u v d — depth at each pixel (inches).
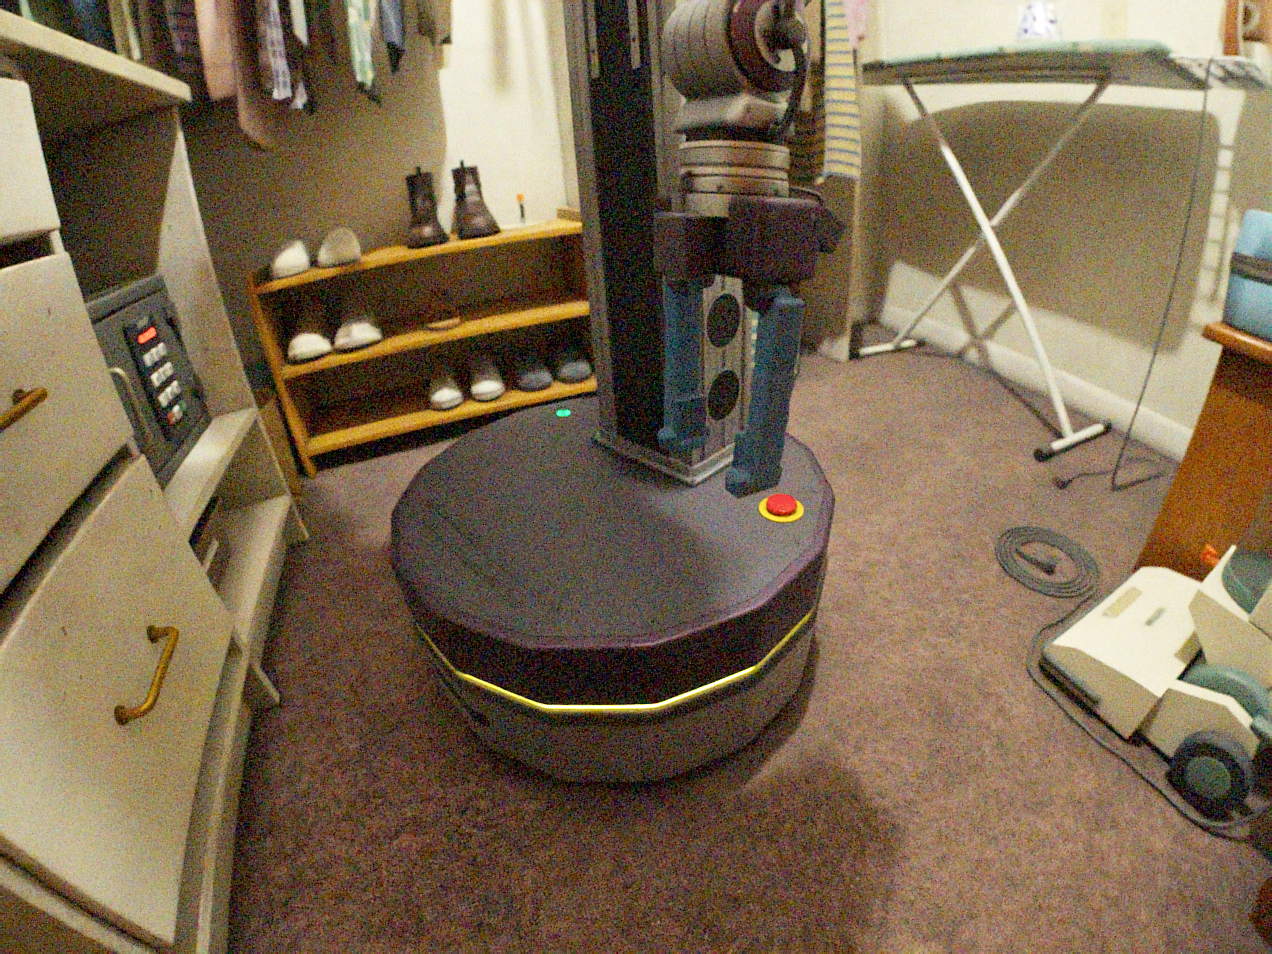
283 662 29.26
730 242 10.96
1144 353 42.84
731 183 10.58
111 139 22.66
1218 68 21.80
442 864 19.47
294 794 21.84
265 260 48.97
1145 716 19.35
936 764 21.77
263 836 19.74
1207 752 15.87
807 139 49.18
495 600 19.21
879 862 18.37
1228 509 22.90
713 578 19.57
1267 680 14.97
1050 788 19.43
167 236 26.92
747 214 10.32
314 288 52.35
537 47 48.84
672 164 18.71
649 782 22.81
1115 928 13.43
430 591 19.78
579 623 18.08
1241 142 27.57
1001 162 51.97
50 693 10.09
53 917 7.42
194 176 42.13
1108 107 37.84
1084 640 23.01
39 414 12.02
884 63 46.23
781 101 10.19
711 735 21.06
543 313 51.21
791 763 22.99
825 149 46.88
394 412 53.50
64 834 8.65
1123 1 31.38
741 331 24.40
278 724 25.36
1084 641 22.94
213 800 17.02
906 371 62.53
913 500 39.89
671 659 17.72
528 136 53.23
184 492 24.20
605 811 21.67
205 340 30.81
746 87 9.69
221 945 14.74
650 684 18.06
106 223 24.75
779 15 8.91
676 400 15.02
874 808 20.49
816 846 19.42
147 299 25.02
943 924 15.65
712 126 10.26
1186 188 33.79
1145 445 44.27
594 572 20.27
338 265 42.91
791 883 18.21
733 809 21.34
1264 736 13.96
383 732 25.31
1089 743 20.80
